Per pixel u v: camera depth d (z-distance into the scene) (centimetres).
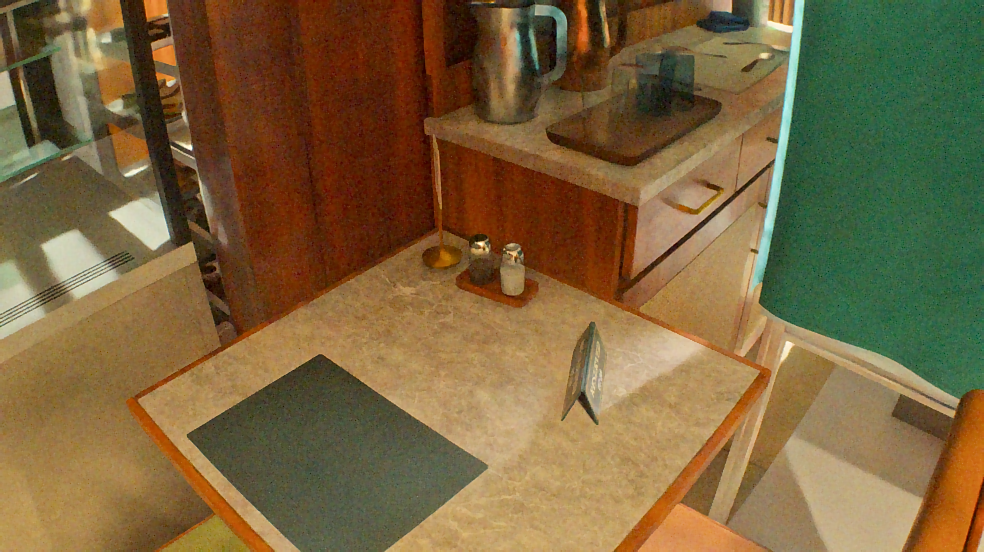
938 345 73.8
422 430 80.4
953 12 58.2
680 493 71.2
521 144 111.4
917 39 63.0
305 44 102.0
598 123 116.8
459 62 127.9
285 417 82.6
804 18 71.1
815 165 77.8
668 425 79.2
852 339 83.9
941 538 46.1
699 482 162.3
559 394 84.8
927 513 49.9
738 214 140.2
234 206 103.5
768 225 91.7
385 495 72.3
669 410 81.2
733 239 142.5
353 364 91.0
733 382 84.5
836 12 67.8
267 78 98.2
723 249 139.4
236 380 88.6
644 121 117.4
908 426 140.3
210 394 86.3
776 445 169.9
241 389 87.2
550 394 84.9
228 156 98.1
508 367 89.5
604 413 81.6
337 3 103.3
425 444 78.5
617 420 80.5
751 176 139.0
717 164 121.7
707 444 76.1
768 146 142.0
